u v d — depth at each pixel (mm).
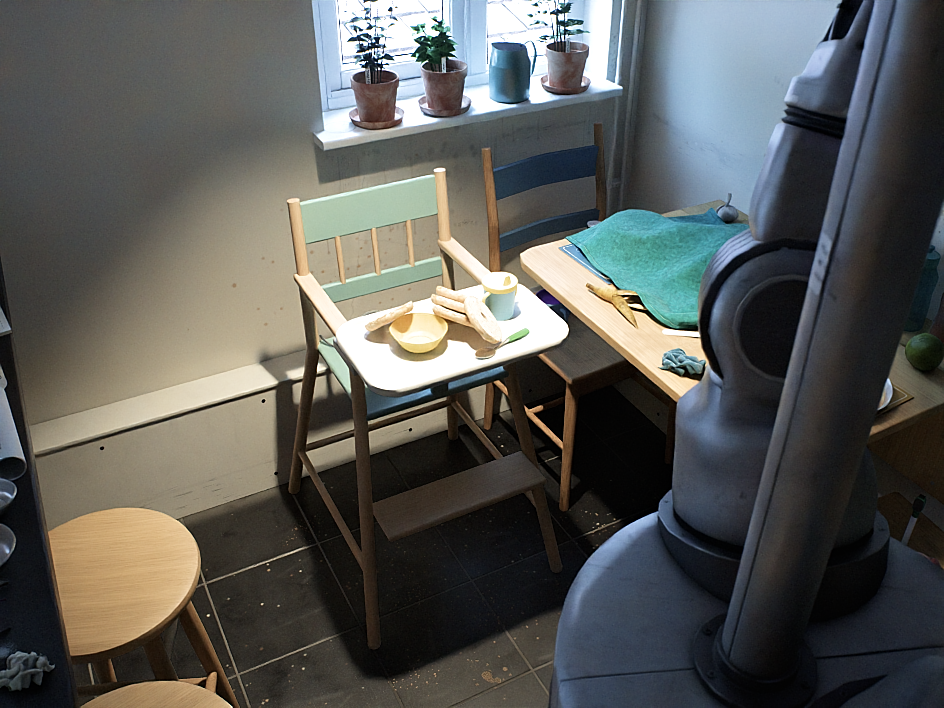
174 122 2019
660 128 2551
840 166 430
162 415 2263
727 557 686
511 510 2487
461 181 2466
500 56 2299
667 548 740
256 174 2176
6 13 1753
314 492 2548
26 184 1936
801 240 646
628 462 2651
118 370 2268
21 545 1153
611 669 644
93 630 1354
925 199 410
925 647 657
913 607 688
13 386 1440
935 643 660
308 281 2029
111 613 1382
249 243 2261
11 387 1438
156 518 1549
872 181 412
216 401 2317
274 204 2239
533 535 2409
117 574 1450
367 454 1952
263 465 2506
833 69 618
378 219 2089
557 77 2406
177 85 1981
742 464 673
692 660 649
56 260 2052
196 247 2199
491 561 2333
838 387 474
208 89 2018
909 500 2000
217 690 1798
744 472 674
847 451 498
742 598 594
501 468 2113
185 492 2426
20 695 969
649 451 2691
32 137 1893
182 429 2319
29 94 1848
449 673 2051
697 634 661
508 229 2628
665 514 764
